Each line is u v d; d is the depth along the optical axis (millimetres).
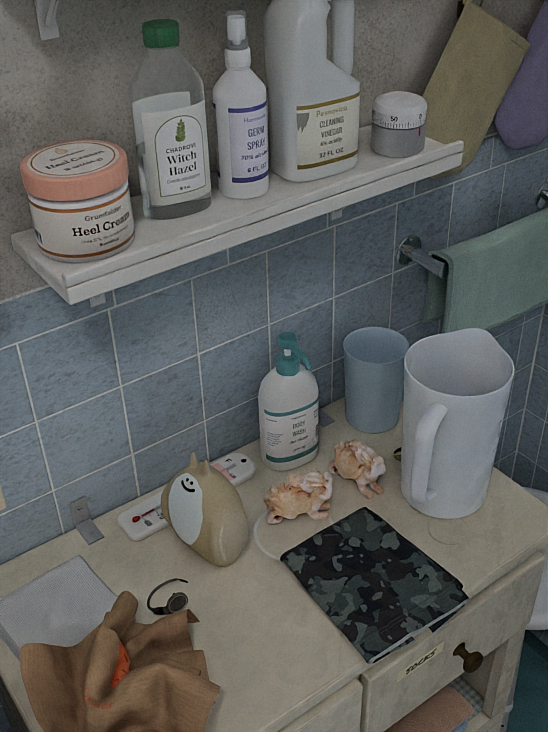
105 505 1107
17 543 1047
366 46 1011
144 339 1015
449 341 1062
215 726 860
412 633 938
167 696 835
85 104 836
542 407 1623
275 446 1133
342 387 1287
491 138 1223
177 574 1021
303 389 1096
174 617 913
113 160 774
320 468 1164
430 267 1182
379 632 936
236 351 1117
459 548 1043
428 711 1266
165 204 843
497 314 1299
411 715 1261
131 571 1026
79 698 878
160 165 819
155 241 826
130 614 905
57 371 962
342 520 1070
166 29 758
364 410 1194
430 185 1190
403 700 1038
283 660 921
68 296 764
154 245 795
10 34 761
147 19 832
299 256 1103
